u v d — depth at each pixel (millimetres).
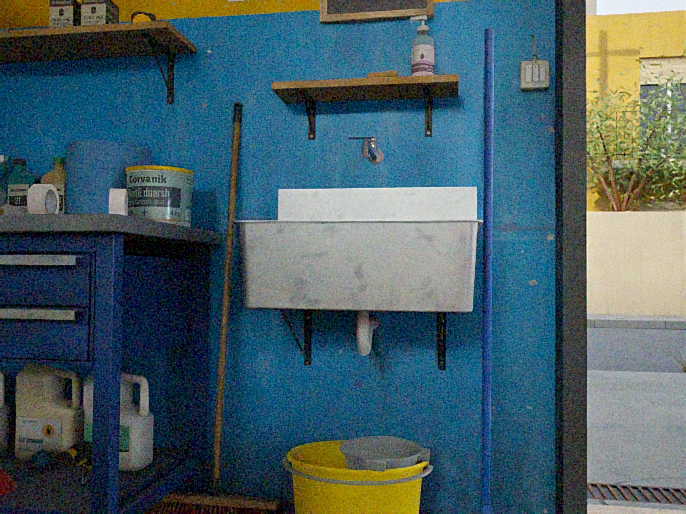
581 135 1729
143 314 1679
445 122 1926
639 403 3723
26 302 1472
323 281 1524
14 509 1482
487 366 1632
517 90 1892
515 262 1877
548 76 1844
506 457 1864
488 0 1916
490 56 1575
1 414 1886
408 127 1945
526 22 1894
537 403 1854
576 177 1728
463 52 1924
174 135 2076
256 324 2008
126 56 2108
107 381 1431
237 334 2018
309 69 2005
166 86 2056
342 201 1967
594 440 2868
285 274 1540
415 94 1897
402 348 1926
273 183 2013
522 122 1887
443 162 1923
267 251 1547
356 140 1972
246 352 2011
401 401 1922
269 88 2026
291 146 2007
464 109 1918
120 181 1862
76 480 1683
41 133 2160
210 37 2066
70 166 1872
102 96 2125
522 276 1873
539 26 1887
